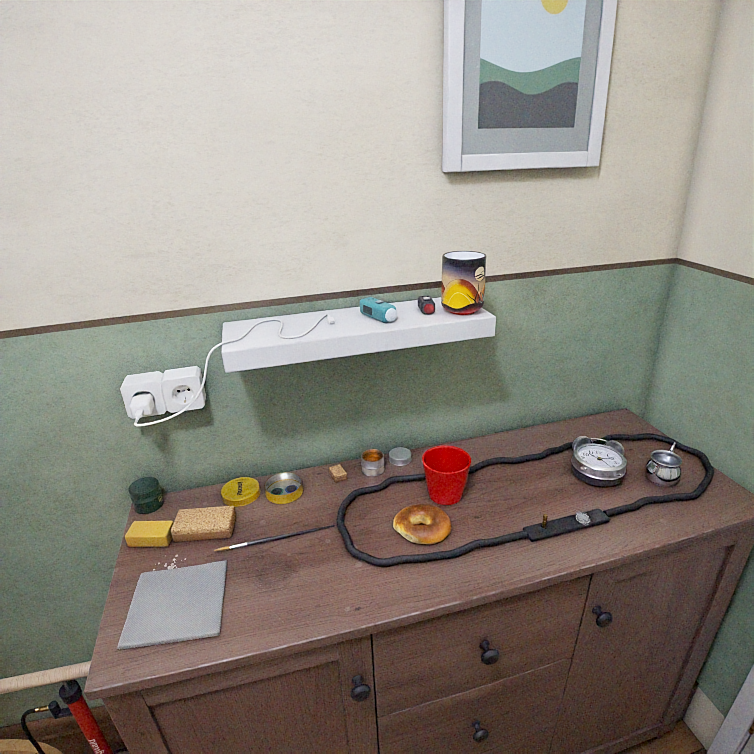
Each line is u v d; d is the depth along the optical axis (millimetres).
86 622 1161
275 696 790
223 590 809
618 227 1104
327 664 789
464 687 905
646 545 867
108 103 767
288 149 865
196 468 1071
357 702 839
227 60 787
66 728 1266
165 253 882
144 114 787
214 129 823
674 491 996
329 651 766
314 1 784
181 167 833
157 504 1004
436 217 986
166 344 947
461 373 1151
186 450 1048
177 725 760
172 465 1054
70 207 812
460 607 785
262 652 712
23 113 742
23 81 725
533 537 887
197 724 770
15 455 955
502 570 833
